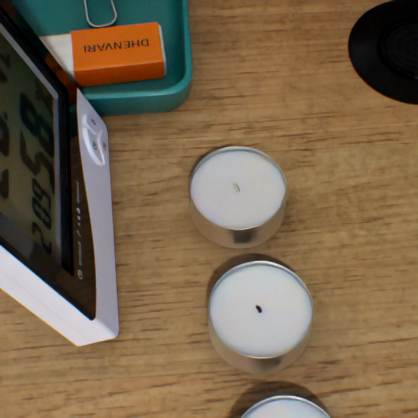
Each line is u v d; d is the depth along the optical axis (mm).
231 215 348
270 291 332
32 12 418
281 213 353
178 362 333
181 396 327
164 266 354
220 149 362
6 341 338
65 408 325
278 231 361
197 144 383
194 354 335
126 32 395
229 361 329
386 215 365
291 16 420
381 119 389
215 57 408
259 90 398
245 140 384
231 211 349
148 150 382
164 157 380
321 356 334
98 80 391
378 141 384
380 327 340
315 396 326
